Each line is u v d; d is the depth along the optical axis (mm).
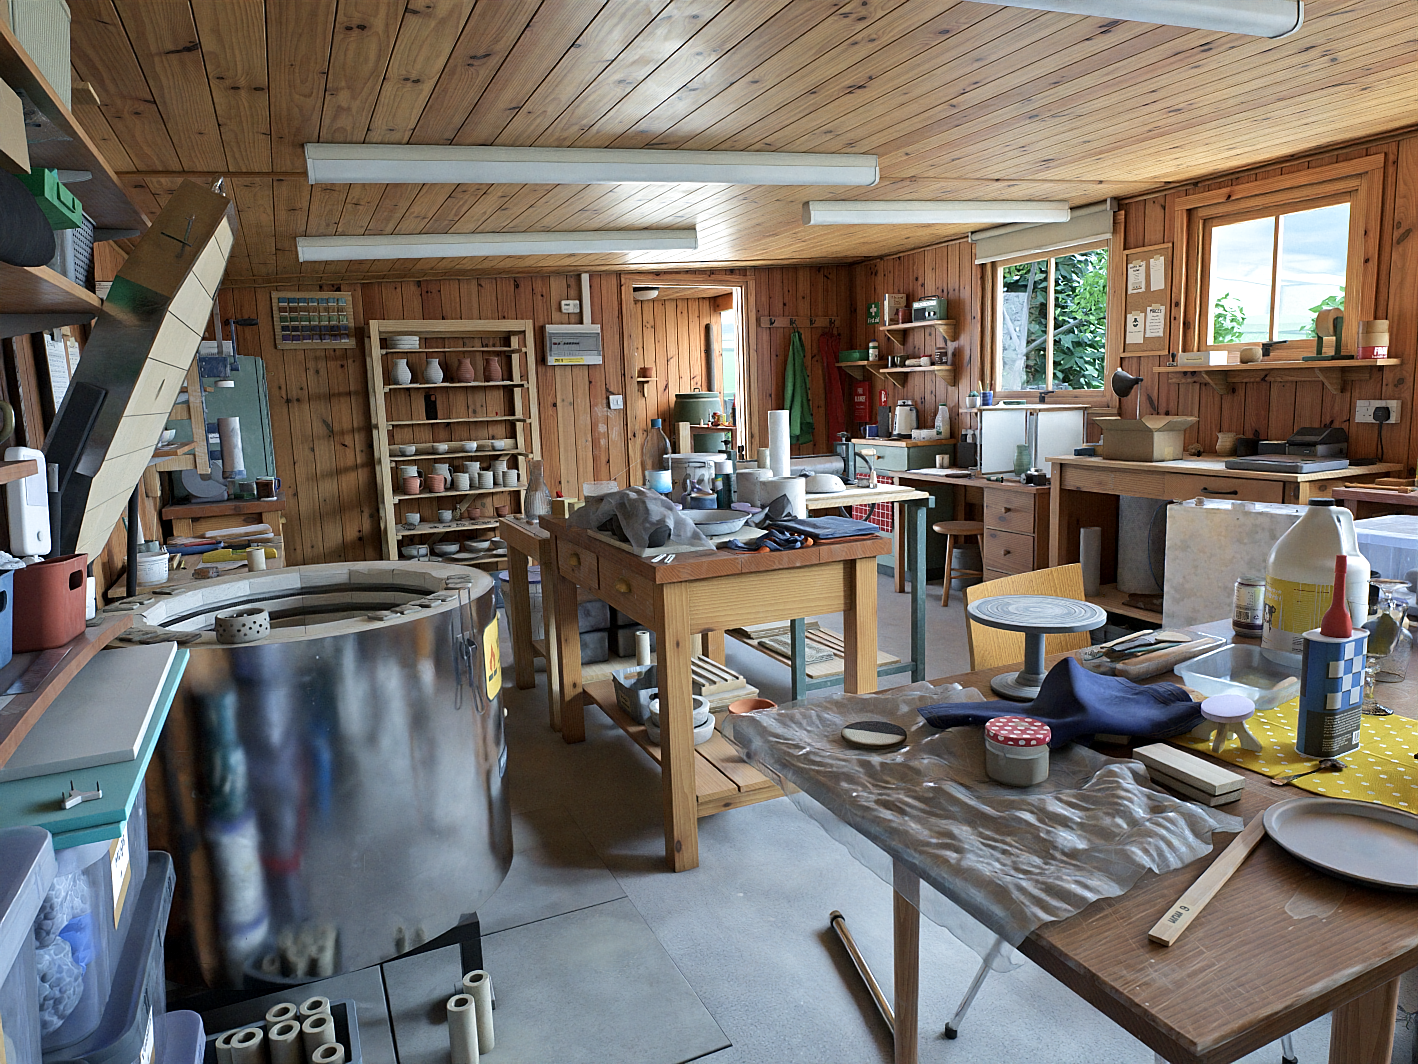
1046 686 1406
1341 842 1003
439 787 1813
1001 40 2021
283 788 1638
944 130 2825
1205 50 2208
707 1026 1829
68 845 779
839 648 3689
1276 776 1175
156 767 1631
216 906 1657
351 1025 1613
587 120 2389
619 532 2521
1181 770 1120
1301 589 1575
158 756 1626
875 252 6123
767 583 2463
